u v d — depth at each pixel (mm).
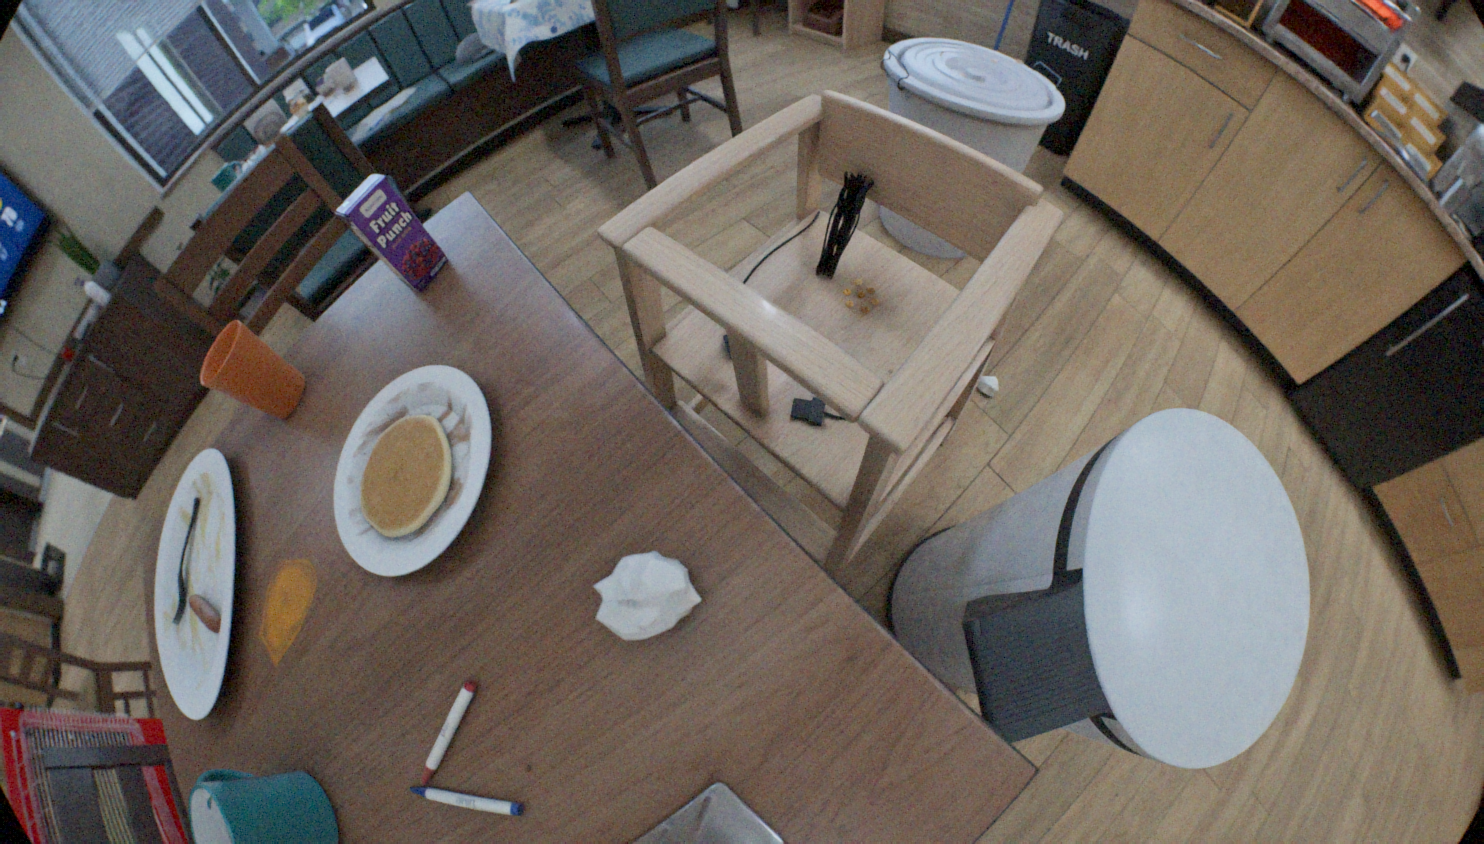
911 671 211
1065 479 381
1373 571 608
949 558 614
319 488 288
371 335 356
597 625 235
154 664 204
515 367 318
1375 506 681
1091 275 1228
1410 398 452
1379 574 592
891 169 504
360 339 356
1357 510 719
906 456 538
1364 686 458
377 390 325
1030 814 636
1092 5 1079
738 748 201
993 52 931
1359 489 706
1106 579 263
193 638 222
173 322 1127
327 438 309
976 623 293
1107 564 268
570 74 1792
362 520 263
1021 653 271
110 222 714
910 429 305
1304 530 760
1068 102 1305
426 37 1444
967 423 1050
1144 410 1011
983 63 888
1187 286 1190
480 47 1490
